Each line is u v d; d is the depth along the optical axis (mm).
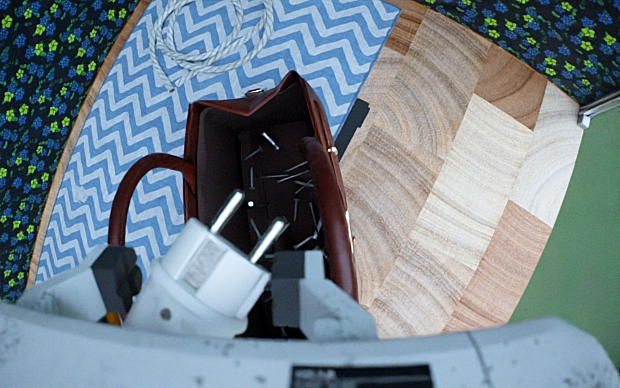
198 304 87
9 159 441
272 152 515
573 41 336
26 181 504
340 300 83
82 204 565
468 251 485
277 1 524
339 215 162
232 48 522
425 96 495
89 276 93
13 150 443
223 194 419
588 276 1108
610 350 1070
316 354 58
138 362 53
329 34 513
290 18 521
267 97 313
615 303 1077
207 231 95
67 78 496
